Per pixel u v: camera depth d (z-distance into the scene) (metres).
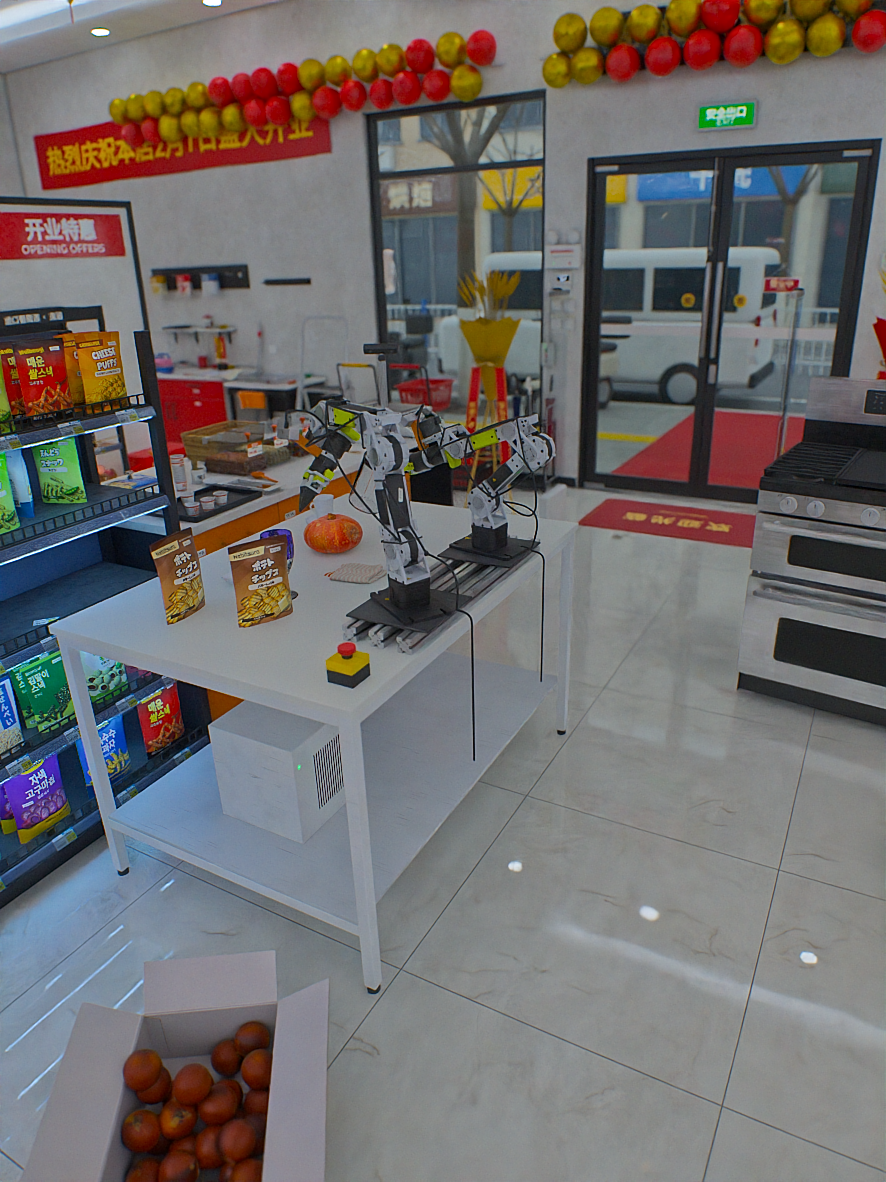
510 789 2.671
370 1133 1.604
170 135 6.504
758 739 2.898
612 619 3.899
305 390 6.493
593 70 4.835
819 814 2.495
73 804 2.424
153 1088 1.576
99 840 2.476
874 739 2.869
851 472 2.772
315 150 6.168
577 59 4.828
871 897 2.159
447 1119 1.628
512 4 5.115
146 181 7.087
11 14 6.396
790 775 2.689
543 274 5.726
